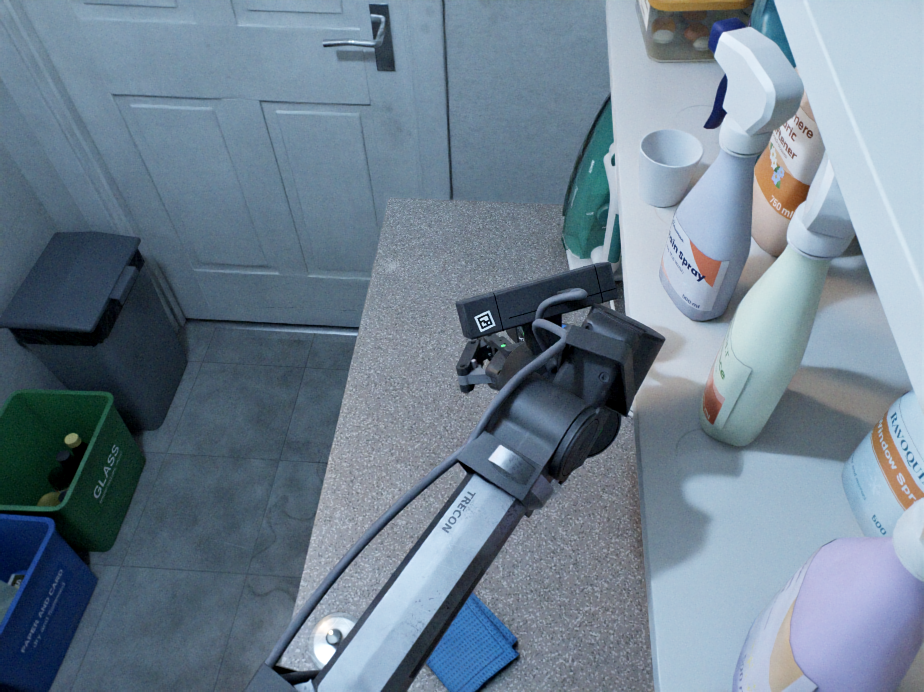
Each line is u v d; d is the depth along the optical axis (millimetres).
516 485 433
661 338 507
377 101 1676
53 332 1738
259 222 2026
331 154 1811
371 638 407
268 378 2236
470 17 1441
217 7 1535
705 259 592
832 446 567
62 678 1712
